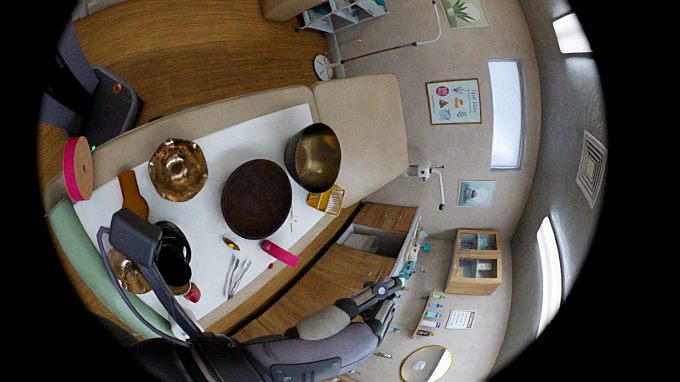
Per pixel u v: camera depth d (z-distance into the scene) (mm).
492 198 1383
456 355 397
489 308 678
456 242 1570
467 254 1308
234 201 485
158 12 580
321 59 1860
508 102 1098
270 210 577
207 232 421
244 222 494
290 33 1540
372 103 966
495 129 1287
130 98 461
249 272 511
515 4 514
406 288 1400
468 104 1339
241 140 530
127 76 536
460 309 903
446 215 1845
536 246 579
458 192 1662
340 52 1972
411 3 1261
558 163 497
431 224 2017
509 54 855
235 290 433
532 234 736
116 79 378
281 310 1121
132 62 543
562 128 427
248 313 1066
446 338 665
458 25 1086
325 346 54
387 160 1086
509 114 1127
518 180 1127
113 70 440
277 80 1452
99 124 329
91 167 156
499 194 1324
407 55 1547
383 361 692
